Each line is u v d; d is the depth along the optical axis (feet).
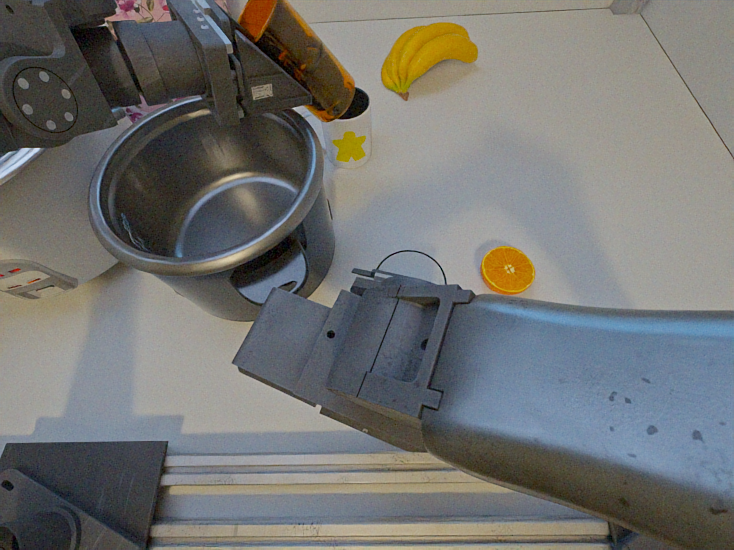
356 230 1.677
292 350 0.649
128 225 1.170
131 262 0.980
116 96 0.878
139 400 1.366
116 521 1.091
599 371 0.258
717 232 1.593
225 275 1.045
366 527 1.074
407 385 0.360
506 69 2.157
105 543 1.040
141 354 1.448
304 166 1.358
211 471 1.174
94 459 1.171
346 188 1.793
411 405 0.343
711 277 1.497
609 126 1.911
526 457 0.262
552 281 1.519
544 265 1.554
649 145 1.839
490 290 1.512
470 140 1.906
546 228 1.639
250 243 0.977
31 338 1.499
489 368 0.312
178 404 1.354
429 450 0.329
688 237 1.588
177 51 0.888
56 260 1.311
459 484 1.199
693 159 1.786
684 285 1.486
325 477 1.138
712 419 0.205
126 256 0.980
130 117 1.971
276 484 1.138
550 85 2.077
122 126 1.421
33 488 1.111
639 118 1.928
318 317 0.678
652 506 0.209
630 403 0.236
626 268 1.532
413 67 1.866
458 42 1.876
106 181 1.137
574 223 1.645
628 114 1.945
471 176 1.795
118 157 1.184
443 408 0.318
